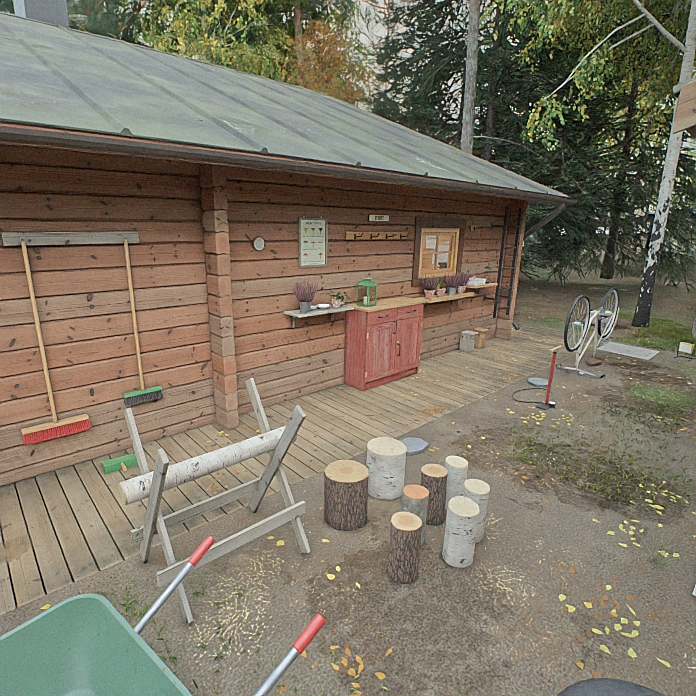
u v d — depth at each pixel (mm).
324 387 4706
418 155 5194
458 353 6138
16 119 2064
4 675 1178
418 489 2402
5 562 2225
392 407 4286
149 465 3170
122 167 2937
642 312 8016
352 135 5058
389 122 8277
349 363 4755
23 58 3441
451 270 5854
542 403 4421
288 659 1303
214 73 6598
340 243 4403
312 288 4004
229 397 3677
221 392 3709
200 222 3395
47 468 3037
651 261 7781
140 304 3223
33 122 2105
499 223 6372
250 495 2856
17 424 2860
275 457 2341
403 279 5189
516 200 6381
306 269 4188
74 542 2387
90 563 2244
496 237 6402
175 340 3468
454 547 2258
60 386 2981
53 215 2734
